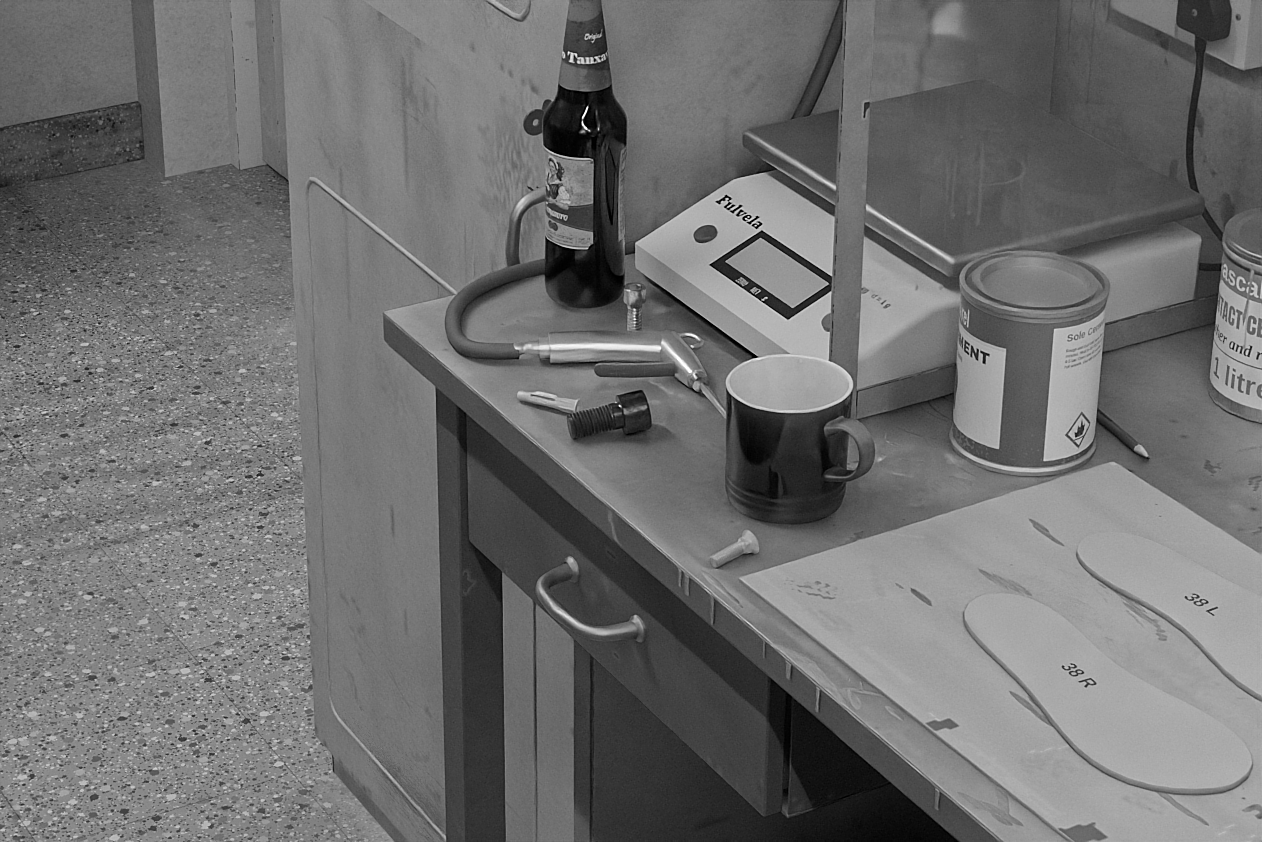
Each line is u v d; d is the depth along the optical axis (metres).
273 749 3.508
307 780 3.453
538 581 2.317
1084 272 2.225
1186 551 2.127
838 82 2.660
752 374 2.187
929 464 2.242
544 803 2.912
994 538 2.140
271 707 3.586
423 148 2.810
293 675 3.649
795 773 2.151
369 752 3.289
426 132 2.796
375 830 3.368
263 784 3.445
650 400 2.329
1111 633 2.029
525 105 2.606
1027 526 2.156
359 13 2.867
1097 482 2.215
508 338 2.423
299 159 3.080
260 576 3.855
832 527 2.157
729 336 2.430
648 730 2.860
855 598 2.066
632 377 2.356
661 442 2.269
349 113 2.942
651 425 2.273
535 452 2.272
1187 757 1.890
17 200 4.901
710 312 2.426
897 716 1.940
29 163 4.953
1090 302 2.181
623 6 2.512
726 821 2.963
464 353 2.386
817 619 2.041
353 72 2.911
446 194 2.789
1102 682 1.966
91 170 5.014
